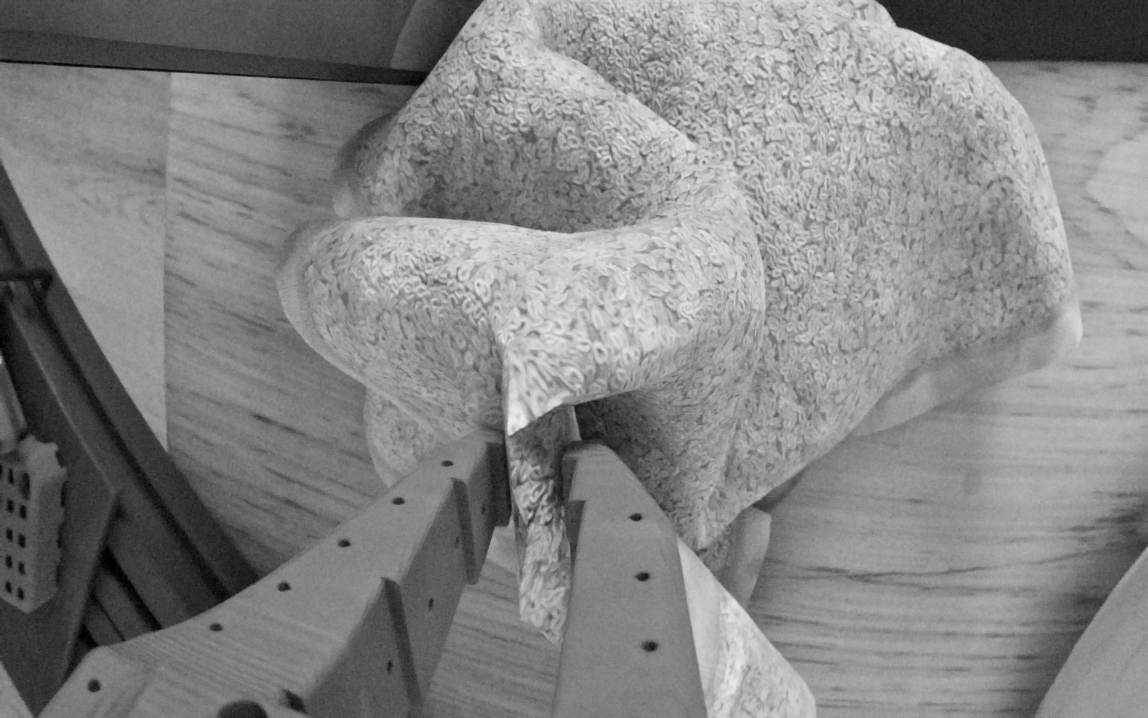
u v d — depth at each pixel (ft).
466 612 0.727
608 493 0.306
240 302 0.772
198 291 0.783
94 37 0.244
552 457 0.343
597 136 0.540
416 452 0.665
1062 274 0.530
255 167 0.769
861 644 0.661
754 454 0.585
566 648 0.225
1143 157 0.621
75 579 0.650
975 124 0.540
